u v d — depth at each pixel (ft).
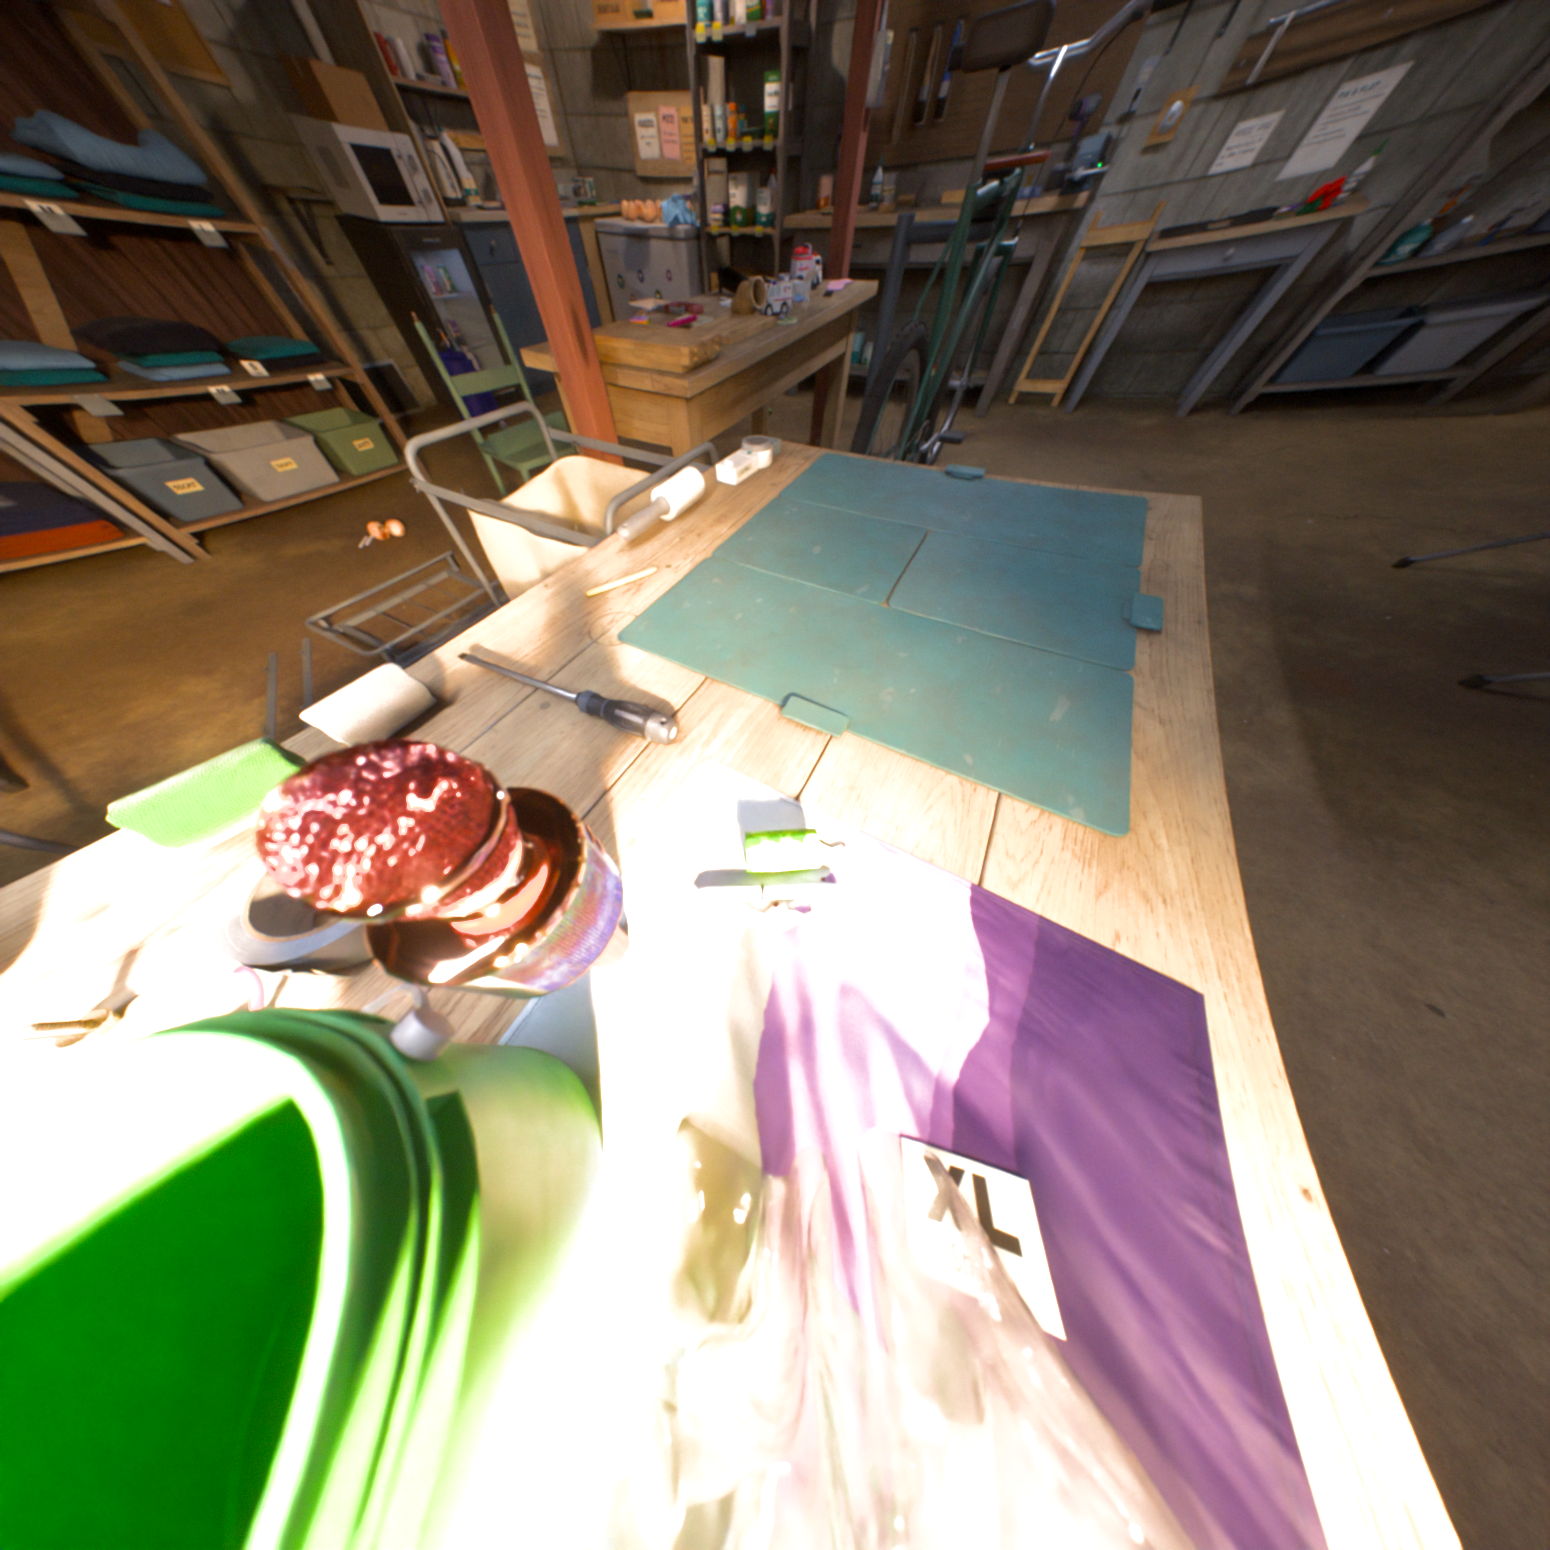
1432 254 8.381
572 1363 0.692
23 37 6.354
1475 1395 2.449
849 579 1.944
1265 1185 0.798
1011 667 1.562
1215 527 7.204
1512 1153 2.893
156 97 8.524
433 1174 0.373
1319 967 3.377
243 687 5.449
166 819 1.105
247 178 9.218
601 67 12.050
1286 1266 0.754
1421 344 8.834
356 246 10.085
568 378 3.973
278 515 8.191
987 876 1.104
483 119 3.085
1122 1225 0.761
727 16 9.715
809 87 10.308
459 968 0.465
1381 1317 2.527
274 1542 0.267
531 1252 0.517
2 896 1.164
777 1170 0.788
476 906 0.478
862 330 11.677
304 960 0.921
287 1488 0.273
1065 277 10.083
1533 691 4.908
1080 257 9.901
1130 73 8.875
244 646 5.927
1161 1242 0.754
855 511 2.352
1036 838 1.166
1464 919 3.606
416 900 0.379
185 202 6.472
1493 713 4.757
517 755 1.381
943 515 2.292
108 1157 0.496
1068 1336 0.702
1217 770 1.289
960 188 10.174
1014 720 1.407
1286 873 3.783
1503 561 6.186
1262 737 4.641
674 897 1.085
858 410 11.642
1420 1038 3.164
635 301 12.348
